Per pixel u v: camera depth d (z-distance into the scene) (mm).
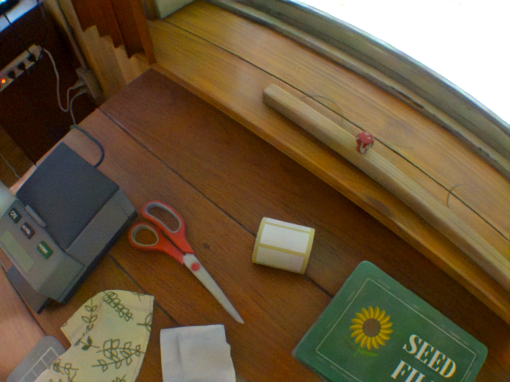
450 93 445
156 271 455
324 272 452
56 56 1062
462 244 365
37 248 375
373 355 333
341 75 500
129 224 474
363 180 419
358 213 488
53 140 1300
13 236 386
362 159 407
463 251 371
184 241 462
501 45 3152
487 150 442
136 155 537
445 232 376
